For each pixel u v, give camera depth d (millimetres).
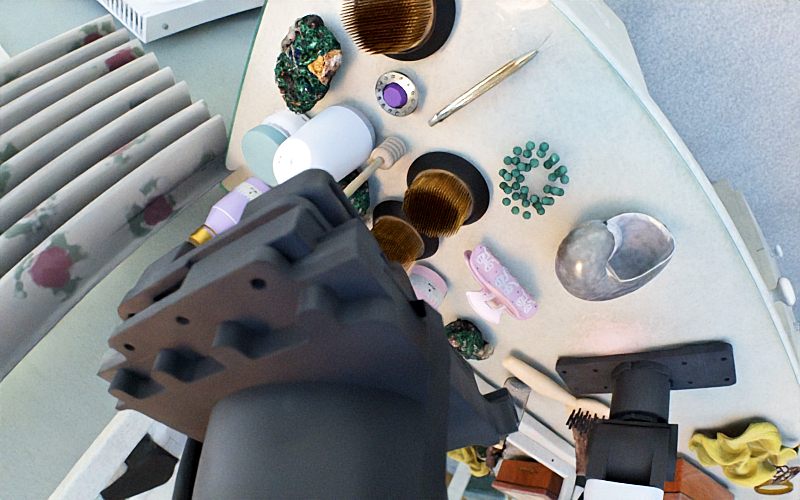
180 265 65
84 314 339
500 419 99
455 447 98
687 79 694
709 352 278
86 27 330
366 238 60
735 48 590
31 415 262
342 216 69
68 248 268
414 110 261
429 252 355
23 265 226
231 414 61
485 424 88
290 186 68
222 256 61
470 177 278
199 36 585
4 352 222
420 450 65
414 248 349
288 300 57
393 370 64
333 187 72
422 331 68
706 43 618
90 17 460
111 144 325
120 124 327
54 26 414
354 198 323
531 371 426
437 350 61
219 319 59
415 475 59
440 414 55
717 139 744
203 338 62
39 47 286
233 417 60
